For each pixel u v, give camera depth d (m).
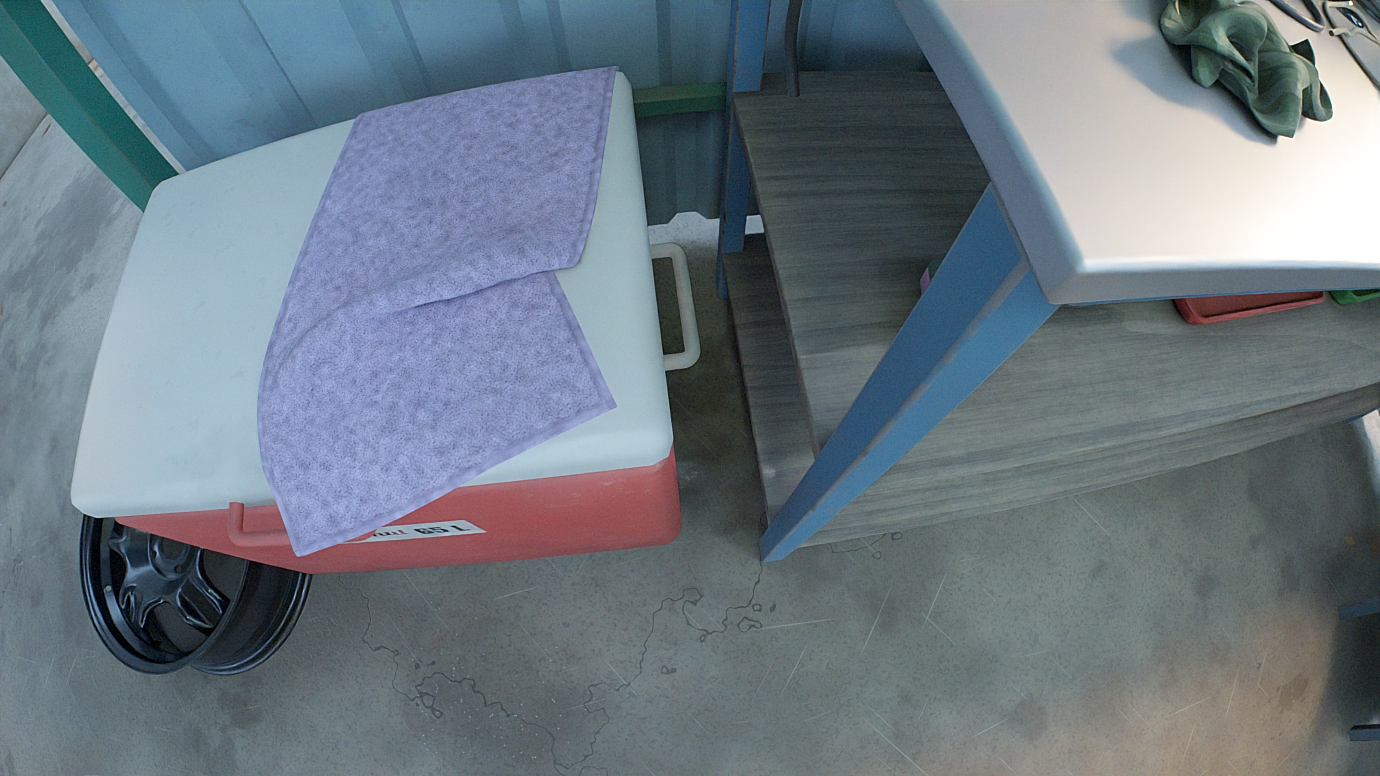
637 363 0.440
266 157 0.538
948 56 0.180
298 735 0.776
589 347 0.440
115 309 0.472
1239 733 0.735
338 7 0.551
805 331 0.513
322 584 0.870
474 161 0.513
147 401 0.432
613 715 0.807
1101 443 0.473
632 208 0.496
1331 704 0.722
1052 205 0.147
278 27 0.547
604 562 0.891
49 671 0.763
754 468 0.944
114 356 0.451
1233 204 0.150
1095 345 0.509
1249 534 0.875
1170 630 0.822
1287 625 0.800
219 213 0.511
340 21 0.569
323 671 0.818
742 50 0.573
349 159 0.522
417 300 0.435
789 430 0.818
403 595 0.868
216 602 0.715
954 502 0.778
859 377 0.497
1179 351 0.508
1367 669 0.733
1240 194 0.152
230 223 0.505
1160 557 0.870
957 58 0.175
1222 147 0.161
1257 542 0.868
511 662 0.834
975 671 0.819
